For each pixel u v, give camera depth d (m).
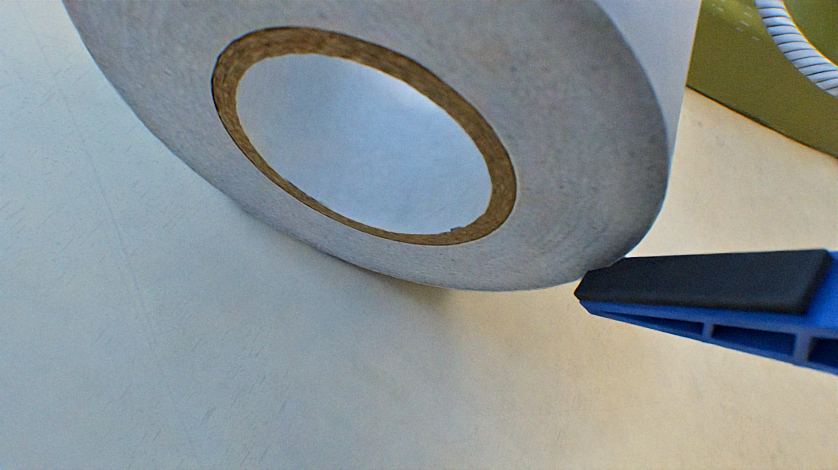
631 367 0.143
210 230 0.103
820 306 0.052
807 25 0.172
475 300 0.126
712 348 0.159
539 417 0.125
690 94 0.190
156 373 0.092
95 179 0.096
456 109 0.059
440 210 0.090
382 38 0.053
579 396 0.132
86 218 0.094
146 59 0.070
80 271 0.091
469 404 0.118
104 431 0.087
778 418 0.163
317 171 0.092
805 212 0.202
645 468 0.136
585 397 0.133
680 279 0.065
